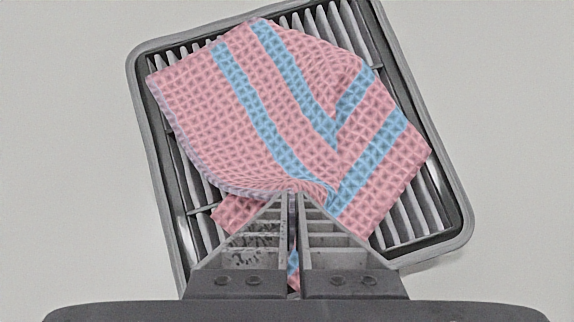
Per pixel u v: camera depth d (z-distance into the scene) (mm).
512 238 296
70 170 320
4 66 345
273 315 93
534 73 328
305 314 94
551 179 306
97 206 312
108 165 320
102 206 312
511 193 304
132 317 92
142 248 303
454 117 321
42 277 300
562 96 322
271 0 353
